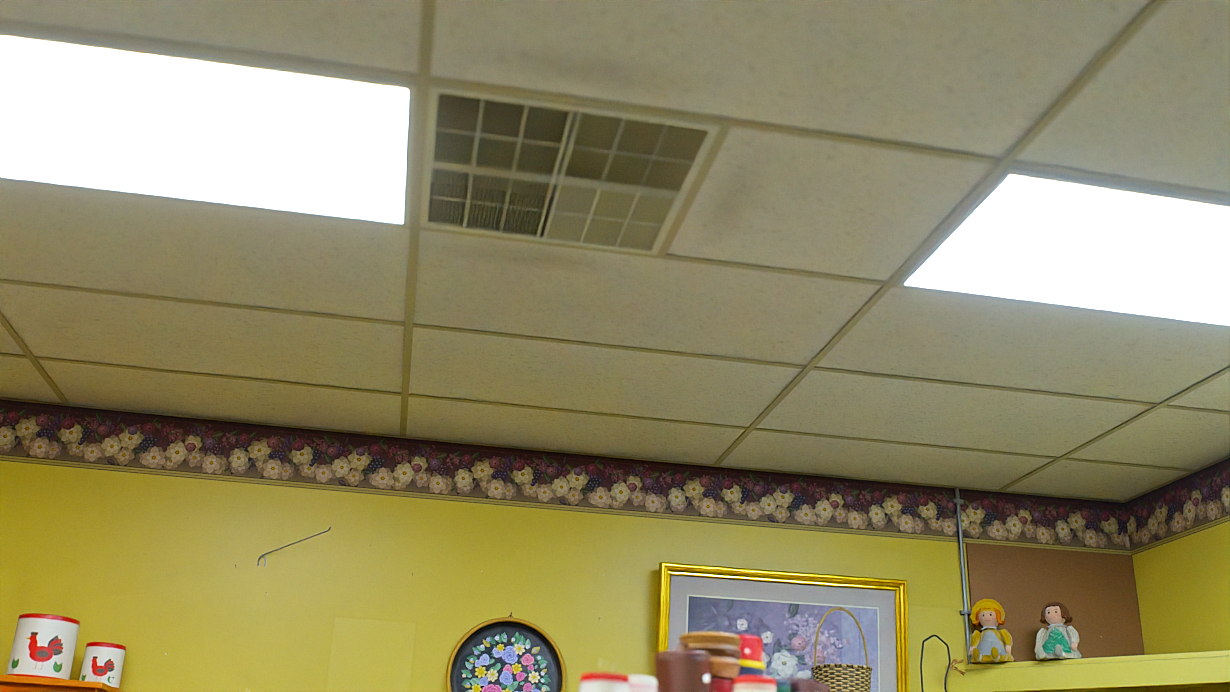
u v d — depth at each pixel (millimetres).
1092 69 2077
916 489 4605
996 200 2512
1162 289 2885
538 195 2585
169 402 4030
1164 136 2276
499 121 2322
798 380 3588
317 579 4031
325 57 2143
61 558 3891
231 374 3745
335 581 4040
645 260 2877
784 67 2122
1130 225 2589
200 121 2335
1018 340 3252
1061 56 2056
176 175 2540
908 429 4004
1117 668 3996
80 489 3990
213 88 2225
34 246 2921
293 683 3884
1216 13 1926
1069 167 2398
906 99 2199
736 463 4455
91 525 3952
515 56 2121
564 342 3375
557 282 3013
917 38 2028
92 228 2818
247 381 3799
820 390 3679
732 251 2812
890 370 3499
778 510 4459
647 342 3364
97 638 3817
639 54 2102
